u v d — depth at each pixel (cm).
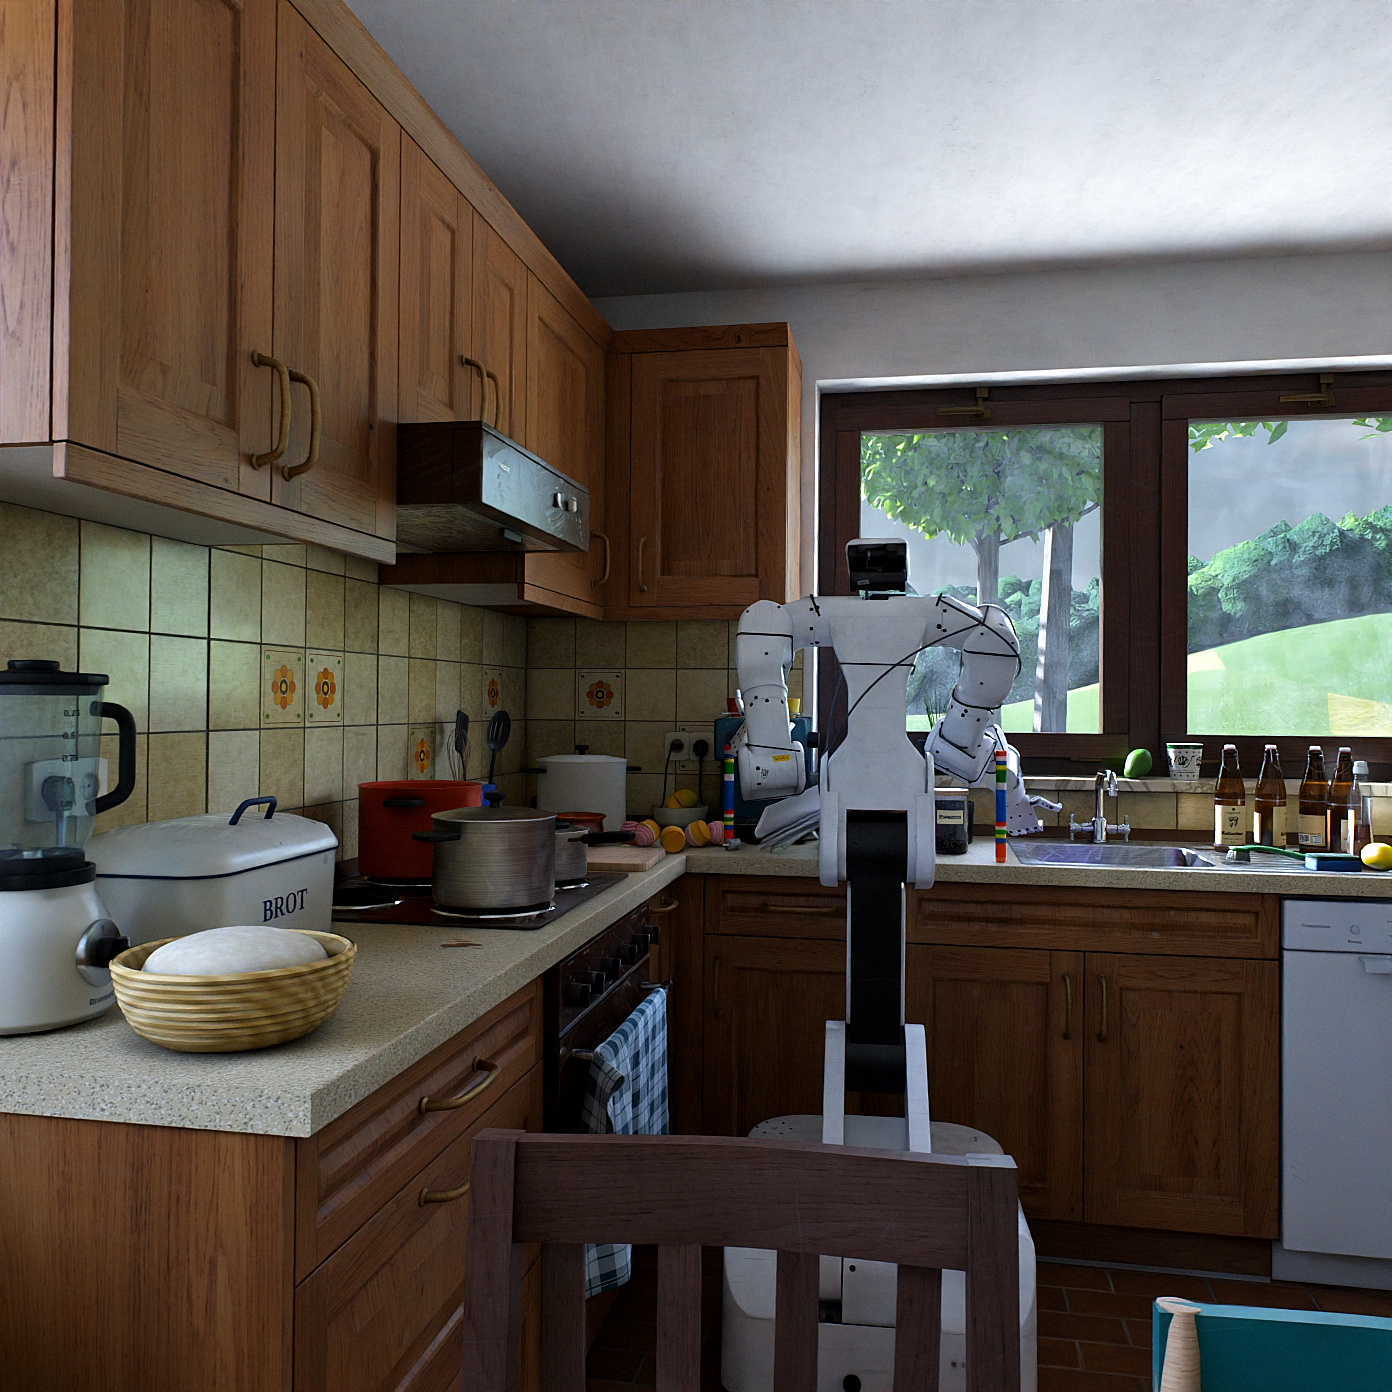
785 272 318.2
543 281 252.6
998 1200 83.4
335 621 230.2
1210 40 206.0
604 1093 176.2
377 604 248.0
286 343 151.2
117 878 144.6
